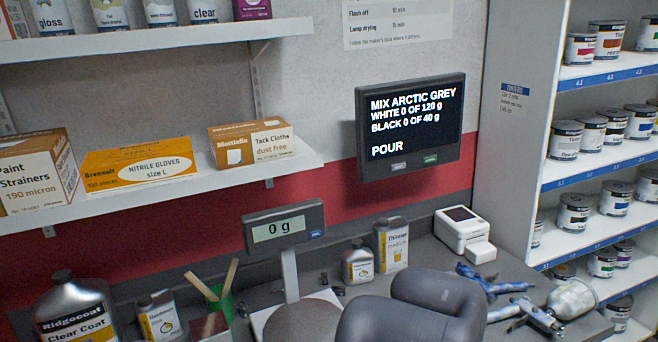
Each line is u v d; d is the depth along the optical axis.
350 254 1.300
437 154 1.328
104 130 1.042
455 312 0.568
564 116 1.660
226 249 1.297
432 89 1.226
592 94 1.680
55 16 0.804
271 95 1.181
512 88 1.336
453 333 0.480
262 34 0.878
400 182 1.481
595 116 1.521
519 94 1.314
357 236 1.457
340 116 1.293
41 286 1.114
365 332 0.505
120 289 1.205
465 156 1.562
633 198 1.870
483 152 1.526
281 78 1.175
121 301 1.207
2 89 0.930
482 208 1.596
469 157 1.573
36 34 0.920
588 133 1.483
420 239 1.557
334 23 1.181
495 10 1.336
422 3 1.267
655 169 1.835
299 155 1.069
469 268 1.300
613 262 1.831
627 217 1.724
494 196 1.519
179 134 1.118
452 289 0.584
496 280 1.314
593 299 1.122
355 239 1.311
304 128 1.258
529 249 1.428
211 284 1.288
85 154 1.044
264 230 1.033
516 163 1.386
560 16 1.128
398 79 1.329
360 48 1.238
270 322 1.117
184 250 1.242
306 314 1.137
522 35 1.258
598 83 1.268
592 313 1.160
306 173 1.316
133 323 1.229
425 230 1.576
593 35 1.296
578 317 1.149
